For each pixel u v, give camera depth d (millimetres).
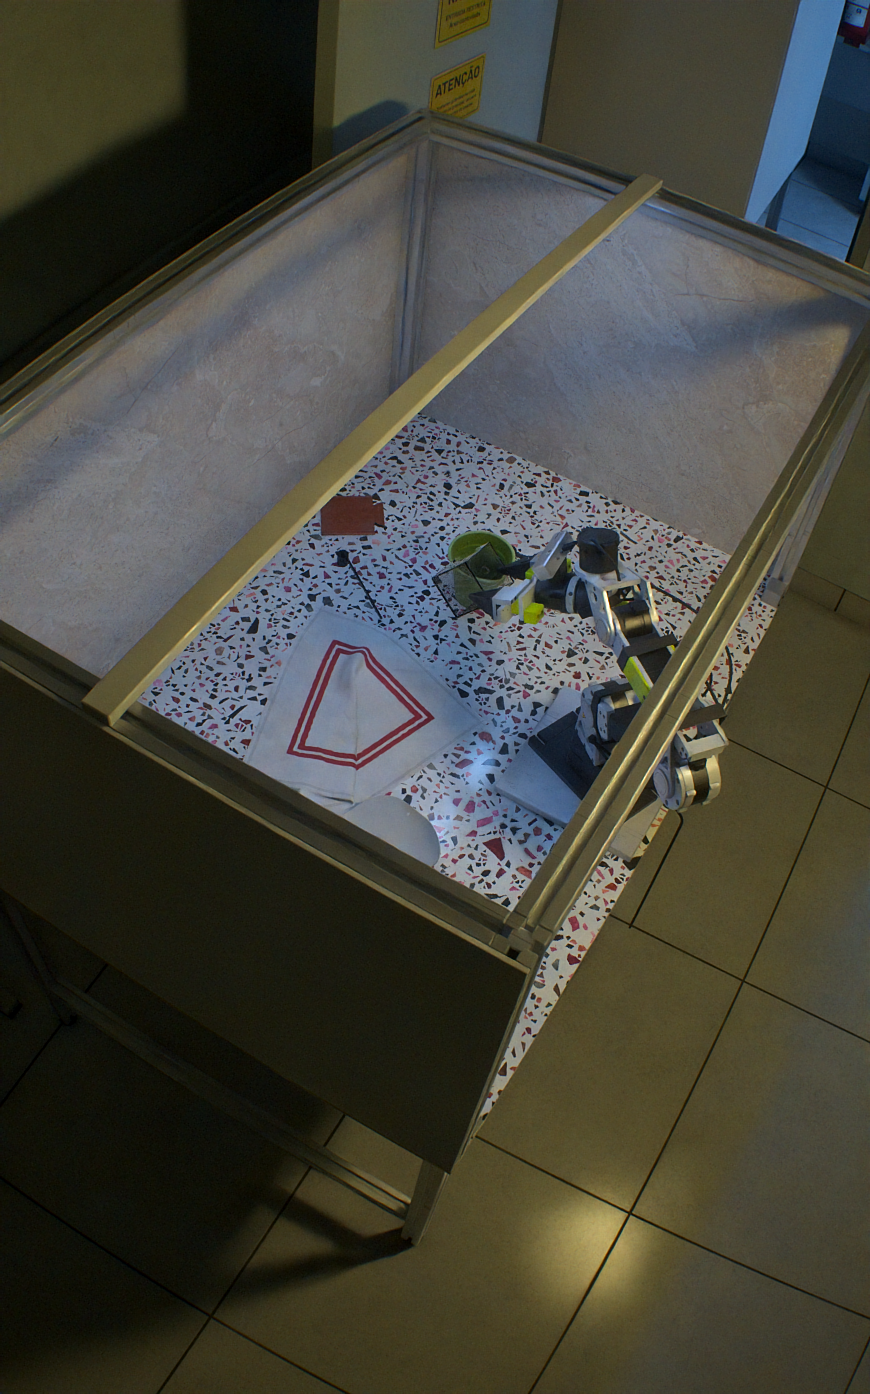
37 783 1287
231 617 2085
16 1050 2294
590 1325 2069
